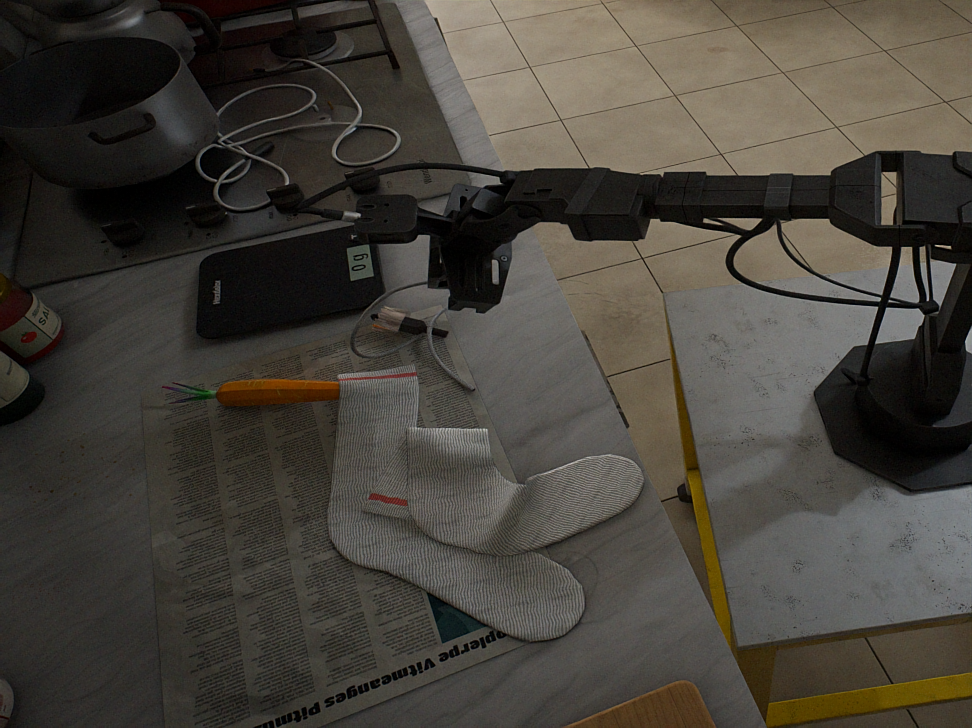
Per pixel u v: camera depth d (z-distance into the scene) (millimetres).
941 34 2942
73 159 1078
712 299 1142
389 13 1526
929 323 888
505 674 715
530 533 802
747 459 964
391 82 1363
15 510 838
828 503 922
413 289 1040
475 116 1300
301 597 766
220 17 1460
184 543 807
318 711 697
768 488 937
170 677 720
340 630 744
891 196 2337
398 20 1507
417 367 952
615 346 1982
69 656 735
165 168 1140
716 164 2459
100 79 1232
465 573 775
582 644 731
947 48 2876
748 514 915
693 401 1023
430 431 873
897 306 903
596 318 2046
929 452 948
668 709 674
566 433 885
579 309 2068
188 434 896
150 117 1070
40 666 730
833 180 723
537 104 2703
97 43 1193
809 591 853
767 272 2141
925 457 951
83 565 795
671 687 686
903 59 2834
